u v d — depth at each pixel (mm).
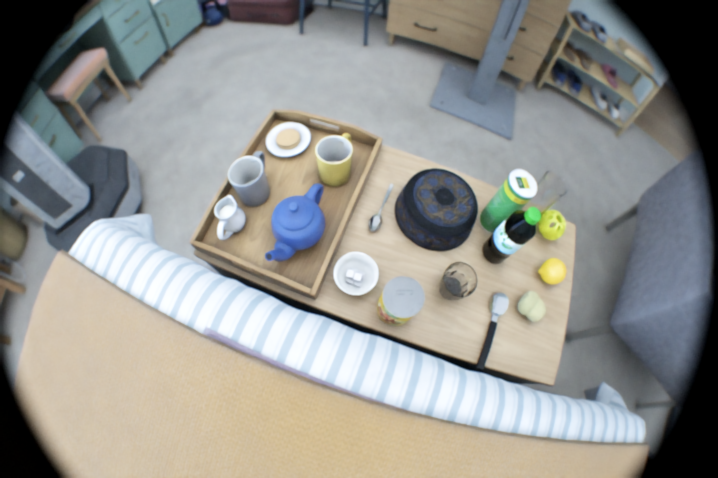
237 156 1328
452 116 1444
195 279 517
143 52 1355
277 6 1584
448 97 1477
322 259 689
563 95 1602
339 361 472
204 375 431
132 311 468
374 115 1423
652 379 990
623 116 1570
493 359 629
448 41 1443
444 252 711
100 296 472
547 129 1465
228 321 485
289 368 458
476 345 640
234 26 1746
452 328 653
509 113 1466
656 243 720
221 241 698
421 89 1505
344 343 491
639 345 716
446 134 1399
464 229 654
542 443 400
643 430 410
